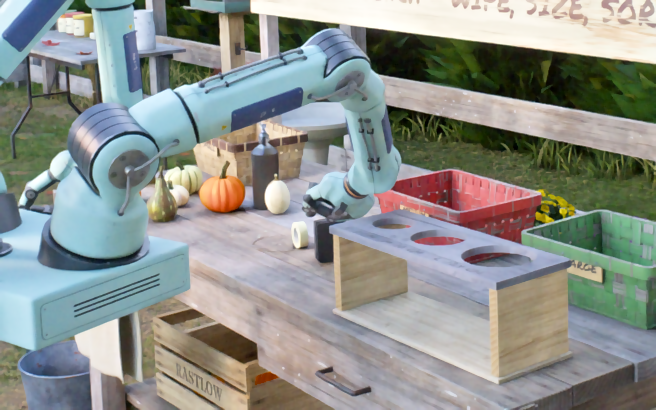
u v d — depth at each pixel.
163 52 6.693
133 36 2.327
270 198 2.961
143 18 6.722
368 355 2.133
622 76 5.891
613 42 2.448
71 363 3.744
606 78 6.355
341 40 2.072
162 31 8.371
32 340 1.781
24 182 6.890
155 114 1.907
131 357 2.926
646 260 2.363
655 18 2.353
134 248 1.937
